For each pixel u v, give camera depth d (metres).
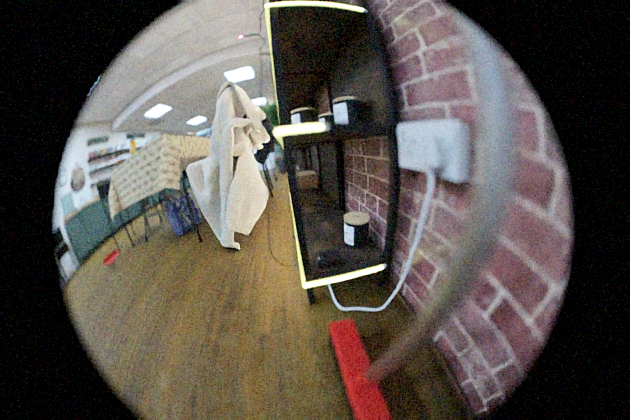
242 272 0.594
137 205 2.355
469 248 0.059
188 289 0.501
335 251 0.470
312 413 0.167
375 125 0.265
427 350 0.242
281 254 0.684
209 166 0.683
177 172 0.725
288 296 0.475
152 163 0.656
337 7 0.111
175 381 0.169
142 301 0.396
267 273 0.581
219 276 0.576
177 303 0.428
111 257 0.736
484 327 0.121
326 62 0.416
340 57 0.358
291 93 0.751
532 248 0.059
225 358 0.278
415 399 0.146
